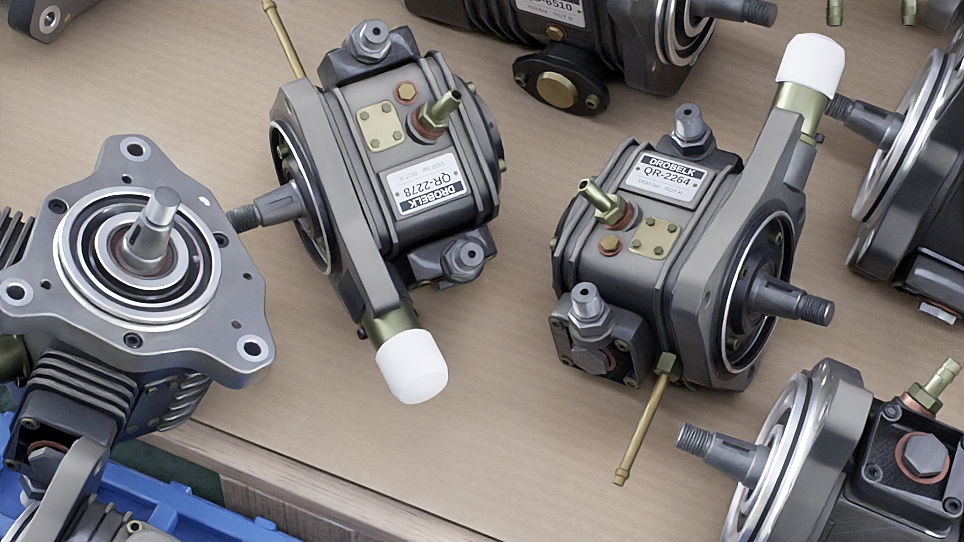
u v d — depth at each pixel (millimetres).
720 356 1011
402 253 1102
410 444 1054
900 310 1107
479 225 1063
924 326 1101
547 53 1148
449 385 1073
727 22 1207
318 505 1046
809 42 1030
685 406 1071
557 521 1033
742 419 1067
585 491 1043
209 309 981
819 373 980
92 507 915
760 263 1016
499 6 1144
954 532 925
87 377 962
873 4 1217
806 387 957
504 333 1091
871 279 1117
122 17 1200
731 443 974
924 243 1054
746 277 1010
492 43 1195
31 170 1138
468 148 1045
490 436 1058
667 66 1130
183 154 1147
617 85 1181
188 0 1207
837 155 1158
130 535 904
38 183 1134
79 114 1160
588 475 1047
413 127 1037
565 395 1072
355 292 1026
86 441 916
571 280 1020
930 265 1056
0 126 1154
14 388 1006
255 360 974
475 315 1097
